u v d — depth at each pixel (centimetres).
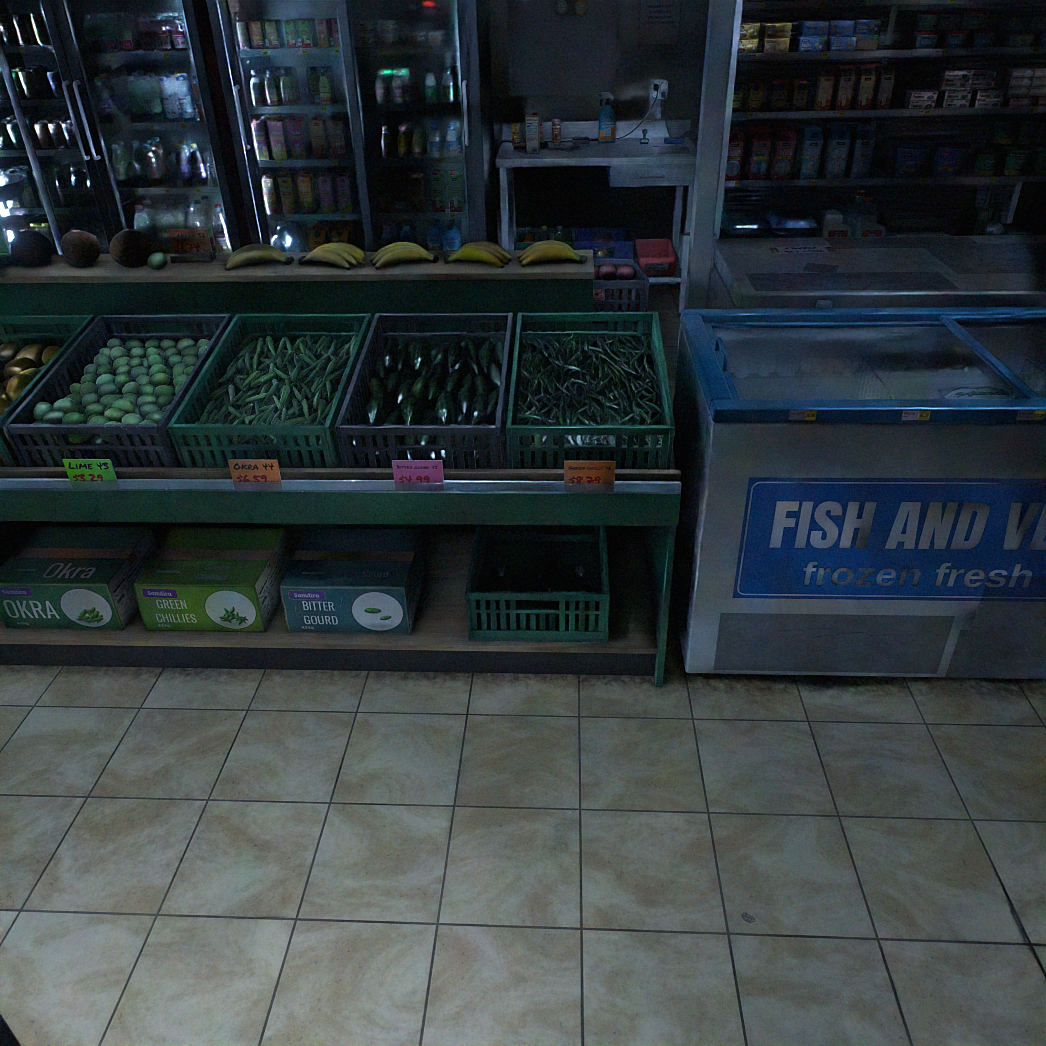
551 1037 161.3
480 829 201.1
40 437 207.6
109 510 213.8
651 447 201.1
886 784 209.4
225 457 210.9
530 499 205.9
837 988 167.8
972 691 235.6
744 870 190.3
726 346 250.0
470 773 215.3
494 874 190.9
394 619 240.1
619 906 183.6
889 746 219.6
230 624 244.1
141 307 253.3
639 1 469.0
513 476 206.2
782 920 180.1
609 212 529.5
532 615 234.3
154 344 247.5
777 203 505.4
